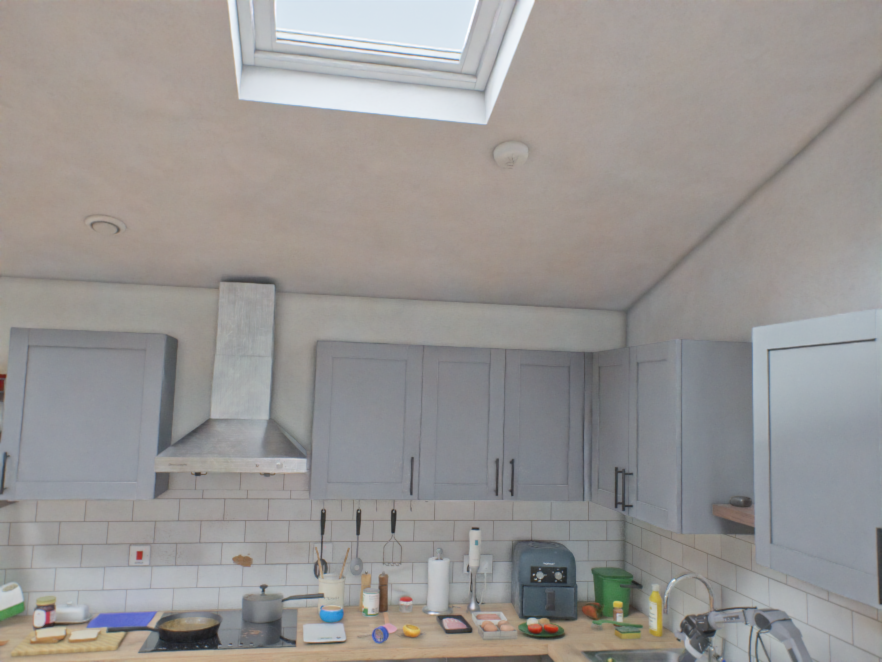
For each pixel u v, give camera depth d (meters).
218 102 2.282
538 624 3.198
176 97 2.258
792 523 2.045
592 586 3.750
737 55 2.143
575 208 2.917
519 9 2.071
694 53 2.130
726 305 2.991
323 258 3.272
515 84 2.232
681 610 3.216
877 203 2.231
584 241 3.176
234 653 2.850
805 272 2.531
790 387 2.076
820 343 1.954
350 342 3.311
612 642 3.116
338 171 2.641
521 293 3.673
